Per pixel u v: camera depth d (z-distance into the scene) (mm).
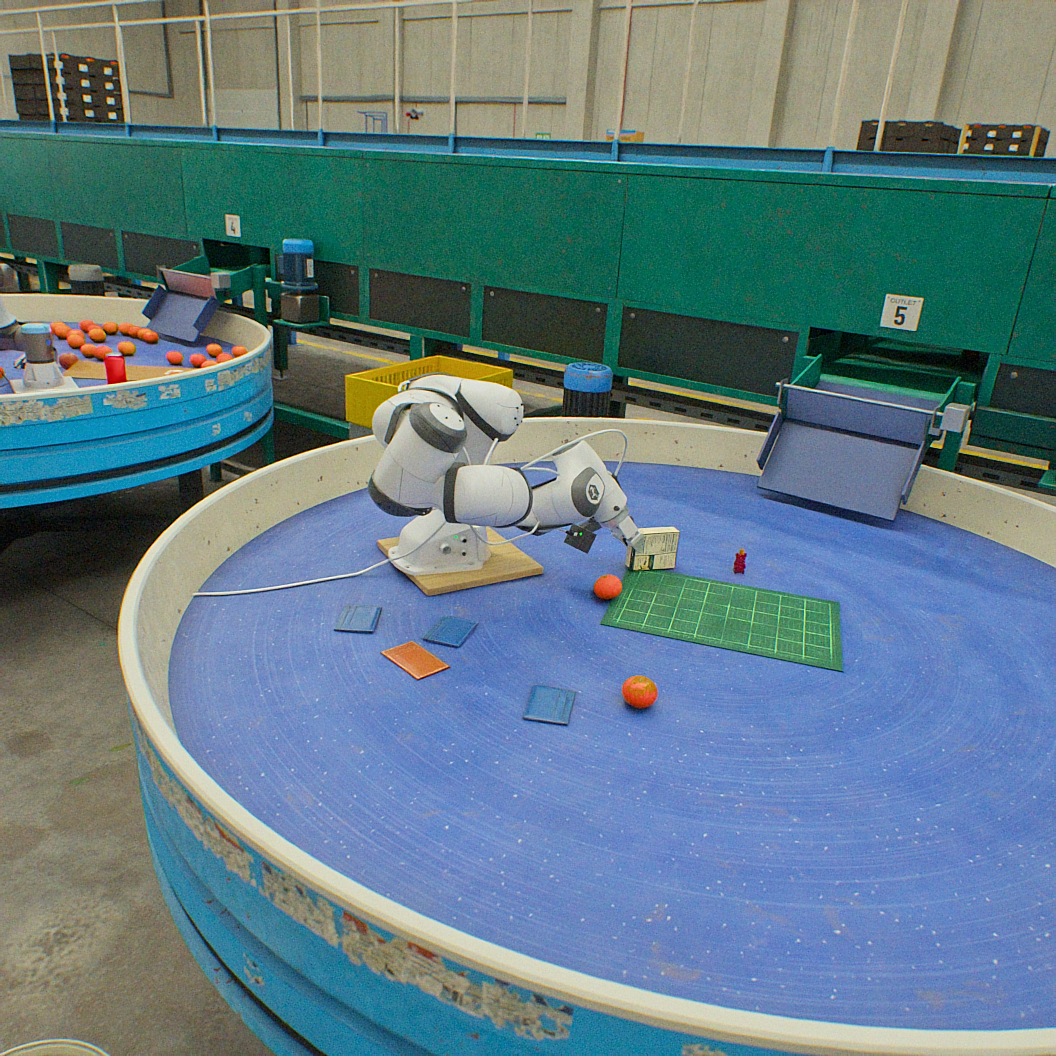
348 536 2029
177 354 3536
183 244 4342
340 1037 972
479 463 1809
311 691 1429
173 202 4291
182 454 2998
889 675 1583
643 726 1391
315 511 2162
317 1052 1023
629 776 1273
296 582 1794
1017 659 1666
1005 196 2267
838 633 1717
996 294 2339
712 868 1111
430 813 1176
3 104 21635
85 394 2659
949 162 4084
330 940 920
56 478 2701
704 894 1070
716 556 2044
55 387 3069
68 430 2662
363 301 3719
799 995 944
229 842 994
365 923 879
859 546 2153
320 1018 983
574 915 1028
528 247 3161
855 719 1444
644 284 2933
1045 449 2372
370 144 6096
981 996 956
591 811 1198
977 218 2316
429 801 1198
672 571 1951
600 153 5102
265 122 23628
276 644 1561
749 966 975
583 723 1390
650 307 2943
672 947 993
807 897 1075
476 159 3187
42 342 3018
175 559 1675
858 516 2352
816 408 2420
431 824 1156
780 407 2516
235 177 3977
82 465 2722
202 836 1045
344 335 3963
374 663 1520
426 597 1765
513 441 2610
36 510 3122
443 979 852
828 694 1511
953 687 1557
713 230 2744
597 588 1780
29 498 2661
